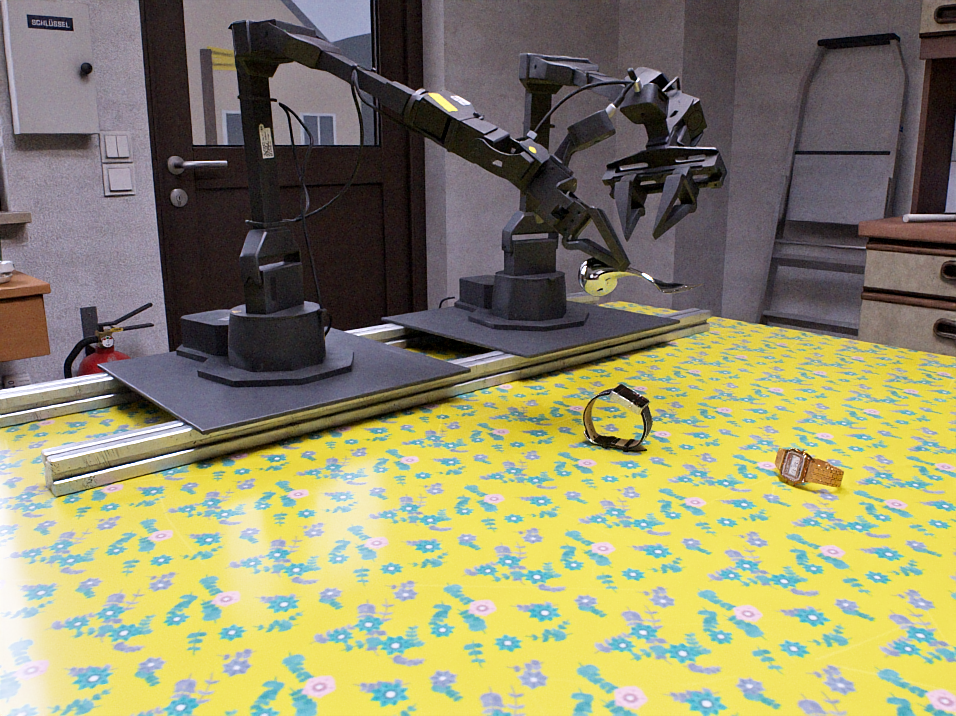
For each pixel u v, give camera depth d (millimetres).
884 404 1063
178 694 487
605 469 848
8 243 1845
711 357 1323
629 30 3167
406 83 2690
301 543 686
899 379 1184
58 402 1028
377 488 802
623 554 665
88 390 1044
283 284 1061
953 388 1135
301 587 614
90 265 1983
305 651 533
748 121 3277
